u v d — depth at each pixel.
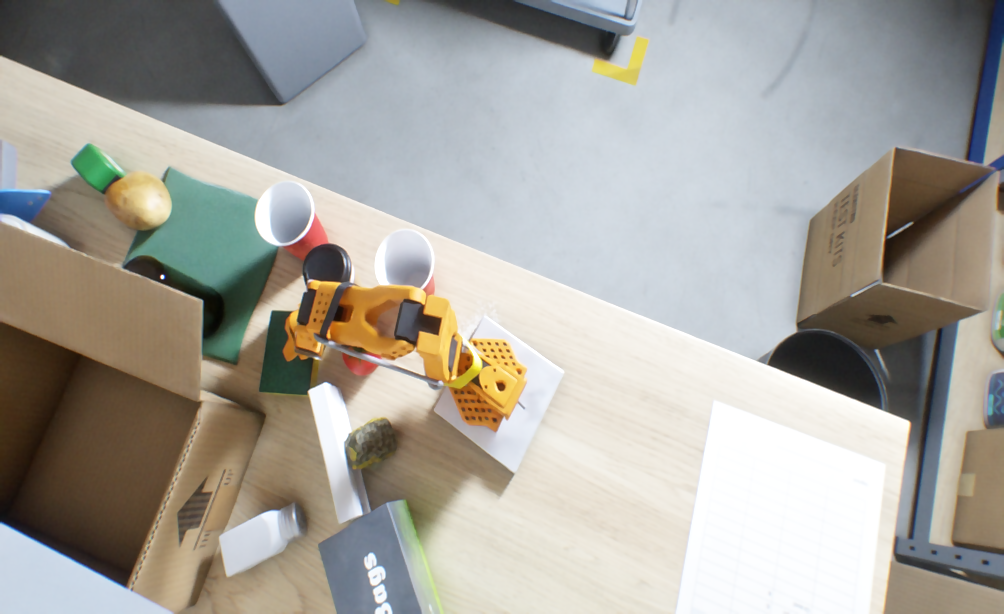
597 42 1.938
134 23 2.085
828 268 1.540
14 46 2.093
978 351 1.500
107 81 2.034
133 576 0.528
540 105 1.897
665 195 1.790
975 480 1.383
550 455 0.759
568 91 1.902
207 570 0.751
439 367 0.578
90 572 0.275
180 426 0.800
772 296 1.690
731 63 1.882
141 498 0.780
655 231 1.764
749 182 1.780
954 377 1.489
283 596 0.742
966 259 1.359
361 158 1.897
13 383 0.746
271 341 0.790
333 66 1.969
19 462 0.785
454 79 1.944
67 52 2.073
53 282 0.643
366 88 1.959
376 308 0.578
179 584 0.694
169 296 0.608
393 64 1.974
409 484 0.763
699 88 1.869
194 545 0.704
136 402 0.812
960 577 1.429
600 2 1.804
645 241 1.758
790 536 0.716
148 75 2.029
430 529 0.748
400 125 1.916
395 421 0.785
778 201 1.759
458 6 2.012
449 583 0.731
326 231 0.860
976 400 1.473
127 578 0.738
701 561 0.716
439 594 0.728
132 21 2.088
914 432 1.576
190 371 0.630
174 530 0.654
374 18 2.024
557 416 0.771
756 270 1.712
